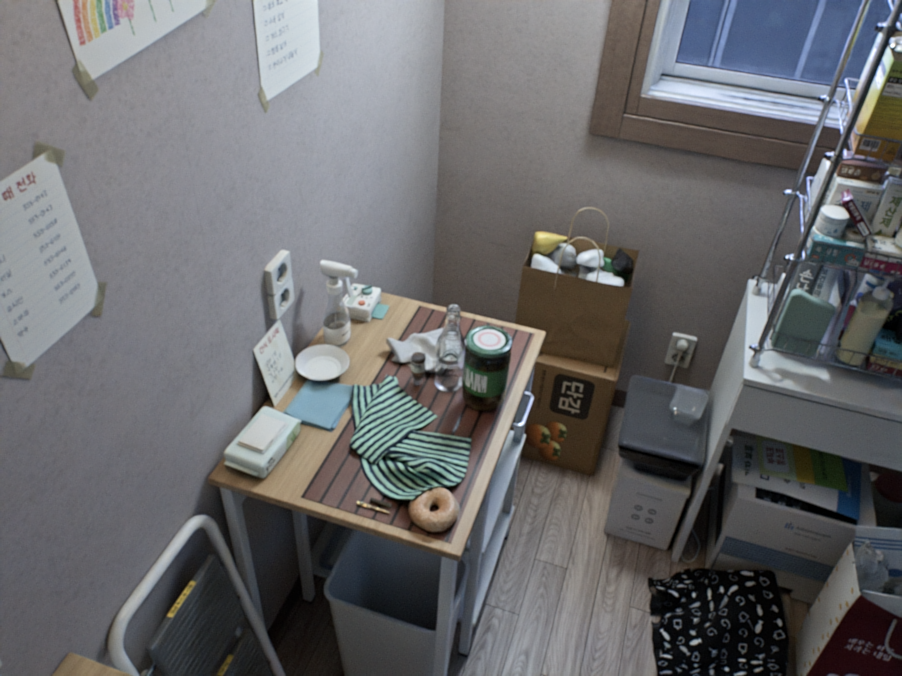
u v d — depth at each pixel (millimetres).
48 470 967
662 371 2466
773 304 1606
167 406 1190
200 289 1200
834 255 1512
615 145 2068
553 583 2070
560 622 1982
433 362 1603
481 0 1953
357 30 1523
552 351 2178
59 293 909
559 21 1923
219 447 1386
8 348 855
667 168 2060
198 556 1410
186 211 1115
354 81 1567
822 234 1526
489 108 2118
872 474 2434
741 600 1925
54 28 813
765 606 1924
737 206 2062
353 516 1308
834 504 1877
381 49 1661
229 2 1096
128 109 949
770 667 1842
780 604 1932
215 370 1305
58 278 902
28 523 956
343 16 1450
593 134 2069
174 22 990
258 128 1252
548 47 1970
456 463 1401
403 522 1302
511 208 2284
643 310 2351
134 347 1074
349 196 1685
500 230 2342
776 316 1707
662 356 2431
